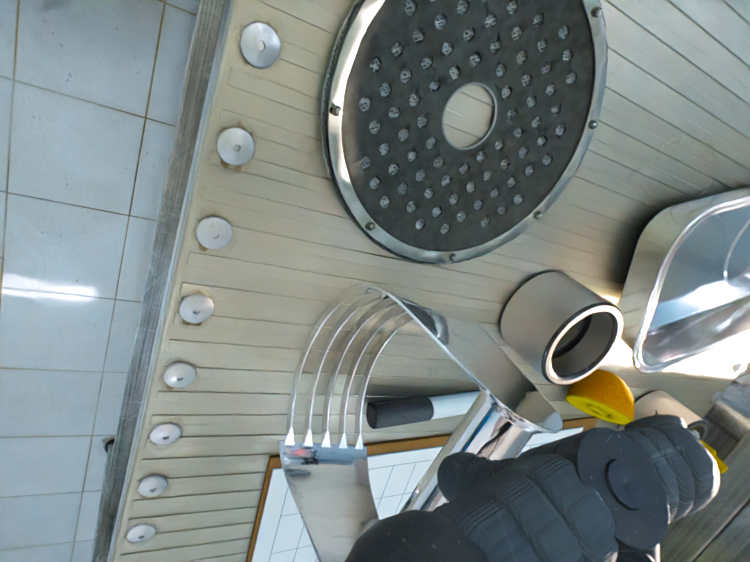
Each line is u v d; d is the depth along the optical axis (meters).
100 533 0.946
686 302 0.365
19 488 1.126
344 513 0.219
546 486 0.061
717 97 0.279
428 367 0.297
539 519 0.057
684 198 0.314
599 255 0.308
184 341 0.222
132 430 0.903
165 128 0.869
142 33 0.787
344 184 0.203
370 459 0.315
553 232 0.282
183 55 0.824
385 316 0.250
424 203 0.231
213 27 0.634
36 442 1.083
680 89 0.264
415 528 0.053
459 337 0.177
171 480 0.261
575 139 0.243
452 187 0.234
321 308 0.243
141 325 0.805
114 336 1.030
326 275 0.234
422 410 0.291
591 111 0.236
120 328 1.026
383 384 0.289
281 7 0.170
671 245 0.271
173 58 0.821
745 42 0.266
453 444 0.157
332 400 0.279
